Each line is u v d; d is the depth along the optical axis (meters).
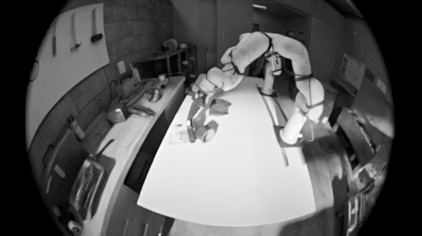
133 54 0.998
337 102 1.750
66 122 0.350
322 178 0.954
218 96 1.051
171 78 1.094
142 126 0.574
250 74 3.706
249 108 0.907
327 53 1.274
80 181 0.255
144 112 0.606
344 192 0.611
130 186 0.931
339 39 0.956
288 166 0.501
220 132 0.719
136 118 0.628
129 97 0.847
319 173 1.025
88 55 0.432
